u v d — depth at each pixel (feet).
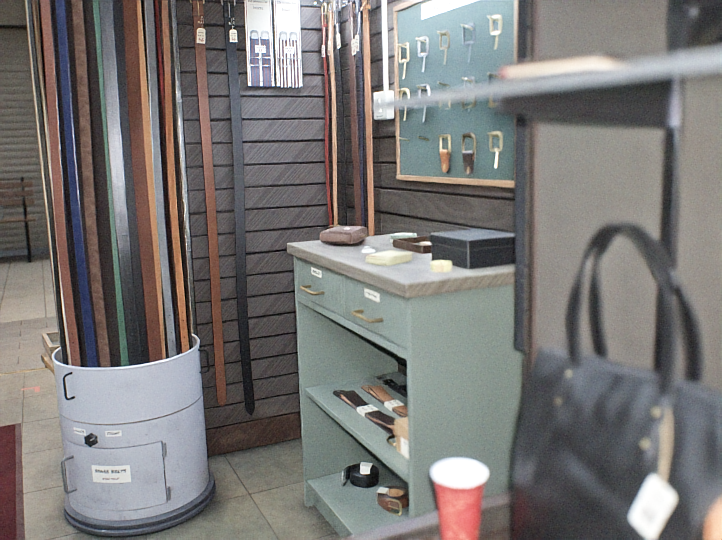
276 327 8.178
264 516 6.687
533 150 3.623
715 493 2.204
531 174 3.654
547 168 3.515
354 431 5.611
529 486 2.930
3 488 7.292
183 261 6.681
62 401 6.387
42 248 25.208
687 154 2.743
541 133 3.530
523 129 3.836
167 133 6.319
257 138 7.764
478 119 5.323
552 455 2.849
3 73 23.906
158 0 6.339
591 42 3.152
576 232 3.368
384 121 6.818
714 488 2.209
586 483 2.635
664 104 2.726
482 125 5.284
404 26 6.205
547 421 2.925
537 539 2.879
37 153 24.734
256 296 8.052
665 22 2.772
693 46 2.198
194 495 6.761
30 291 18.162
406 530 3.427
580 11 3.194
